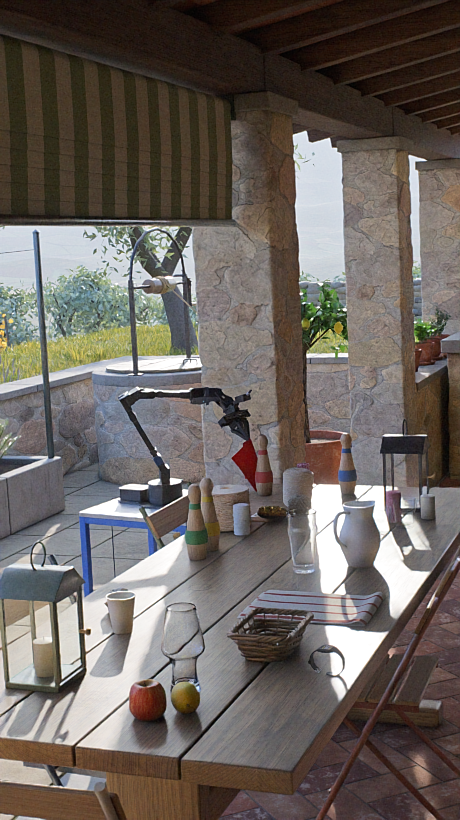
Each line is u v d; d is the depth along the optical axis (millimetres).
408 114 7338
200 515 3459
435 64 6154
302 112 5439
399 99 6790
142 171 3884
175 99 4128
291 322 4939
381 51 5692
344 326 7479
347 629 2784
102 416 8670
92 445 9496
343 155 6981
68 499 8166
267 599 3028
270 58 4876
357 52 5181
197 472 8530
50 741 2220
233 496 3782
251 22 4226
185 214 4251
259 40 4757
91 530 7212
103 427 8696
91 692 2459
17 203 3156
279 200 4787
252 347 4797
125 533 7090
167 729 2250
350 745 3944
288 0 4135
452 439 8187
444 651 4802
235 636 2577
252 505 4152
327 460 7288
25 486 7337
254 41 4765
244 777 2075
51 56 3302
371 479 7196
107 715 2336
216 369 4865
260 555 3491
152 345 21068
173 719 2297
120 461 8578
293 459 4991
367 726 3099
